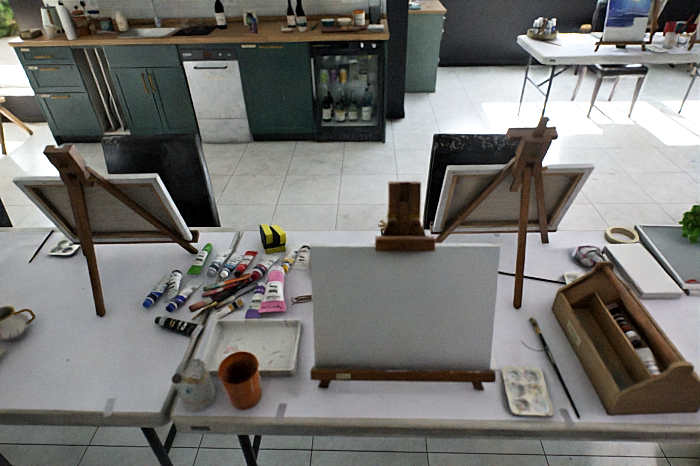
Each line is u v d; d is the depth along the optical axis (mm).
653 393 940
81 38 3555
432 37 4682
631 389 934
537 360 1113
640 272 1331
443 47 5716
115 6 3907
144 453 1694
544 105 3716
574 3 5369
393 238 911
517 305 1249
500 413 997
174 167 1819
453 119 4362
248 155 3814
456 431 992
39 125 4512
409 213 946
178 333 1212
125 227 1425
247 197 3237
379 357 1006
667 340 1061
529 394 1019
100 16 3960
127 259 1481
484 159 1732
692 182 3251
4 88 4507
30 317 1276
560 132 4042
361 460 1652
